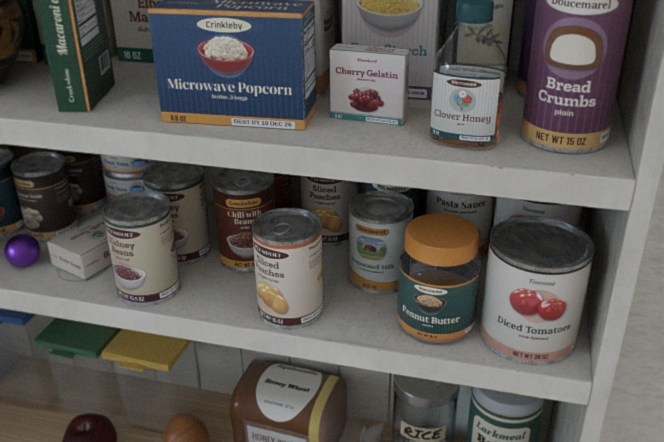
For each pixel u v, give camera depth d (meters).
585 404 0.743
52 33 0.730
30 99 0.809
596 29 0.611
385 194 0.881
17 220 0.997
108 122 0.746
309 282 0.789
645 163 0.612
